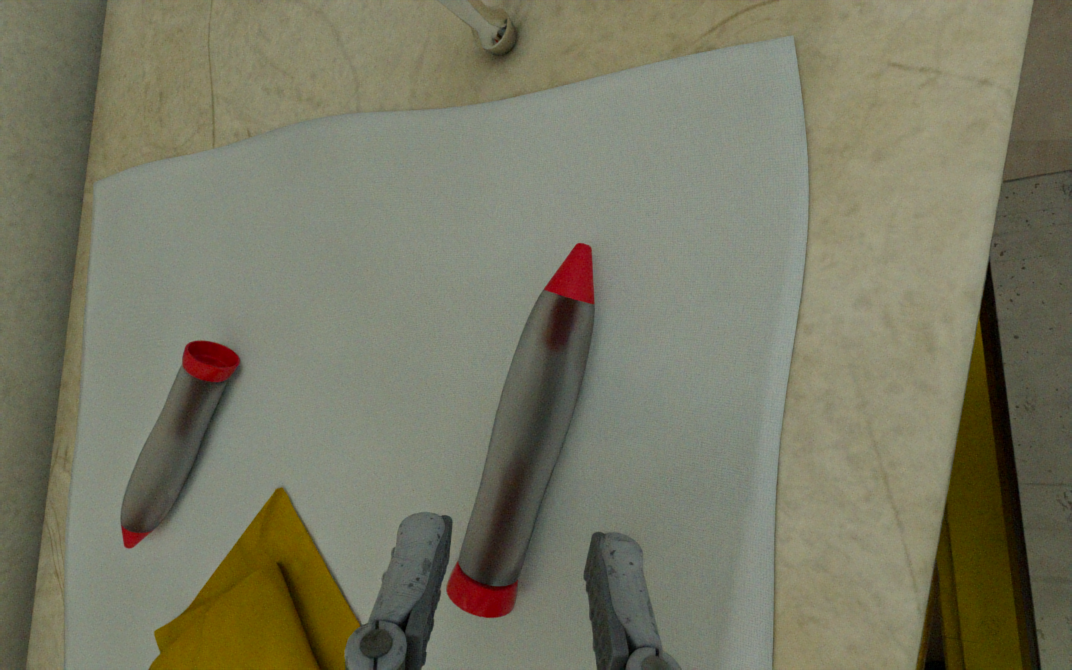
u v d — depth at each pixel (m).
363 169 0.252
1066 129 0.826
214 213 0.305
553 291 0.180
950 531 0.694
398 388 0.237
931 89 0.152
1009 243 0.295
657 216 0.186
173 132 0.329
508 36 0.209
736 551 0.170
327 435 0.256
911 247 0.153
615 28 0.197
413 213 0.237
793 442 0.165
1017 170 0.851
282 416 0.272
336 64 0.265
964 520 0.688
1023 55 0.145
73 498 0.365
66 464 0.374
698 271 0.179
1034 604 0.285
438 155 0.232
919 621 0.149
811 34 0.167
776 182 0.169
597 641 0.133
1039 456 0.286
